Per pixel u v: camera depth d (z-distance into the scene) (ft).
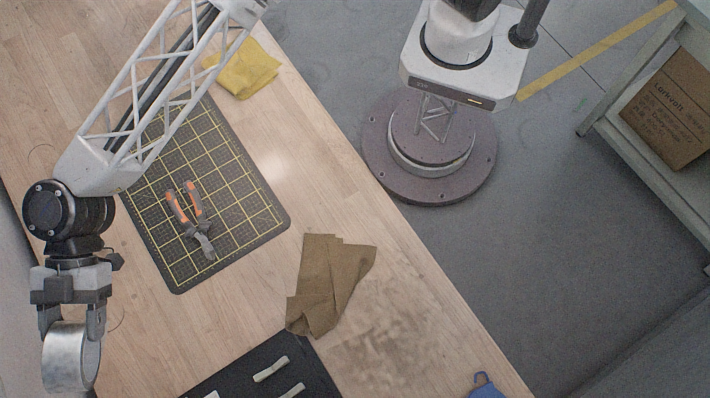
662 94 5.813
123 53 4.281
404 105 6.611
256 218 3.743
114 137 2.366
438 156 6.346
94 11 4.441
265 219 3.740
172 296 3.542
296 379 3.317
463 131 6.475
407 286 3.574
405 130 6.477
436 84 4.724
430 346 3.427
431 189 6.588
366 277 3.596
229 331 3.457
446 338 3.446
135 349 3.412
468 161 6.736
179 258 3.631
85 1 4.480
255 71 4.191
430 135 6.453
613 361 5.887
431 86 4.780
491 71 4.714
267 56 4.267
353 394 3.315
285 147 3.967
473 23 4.279
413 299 3.541
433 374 3.362
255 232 3.703
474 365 3.384
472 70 4.717
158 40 4.331
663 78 5.687
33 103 4.101
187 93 4.130
